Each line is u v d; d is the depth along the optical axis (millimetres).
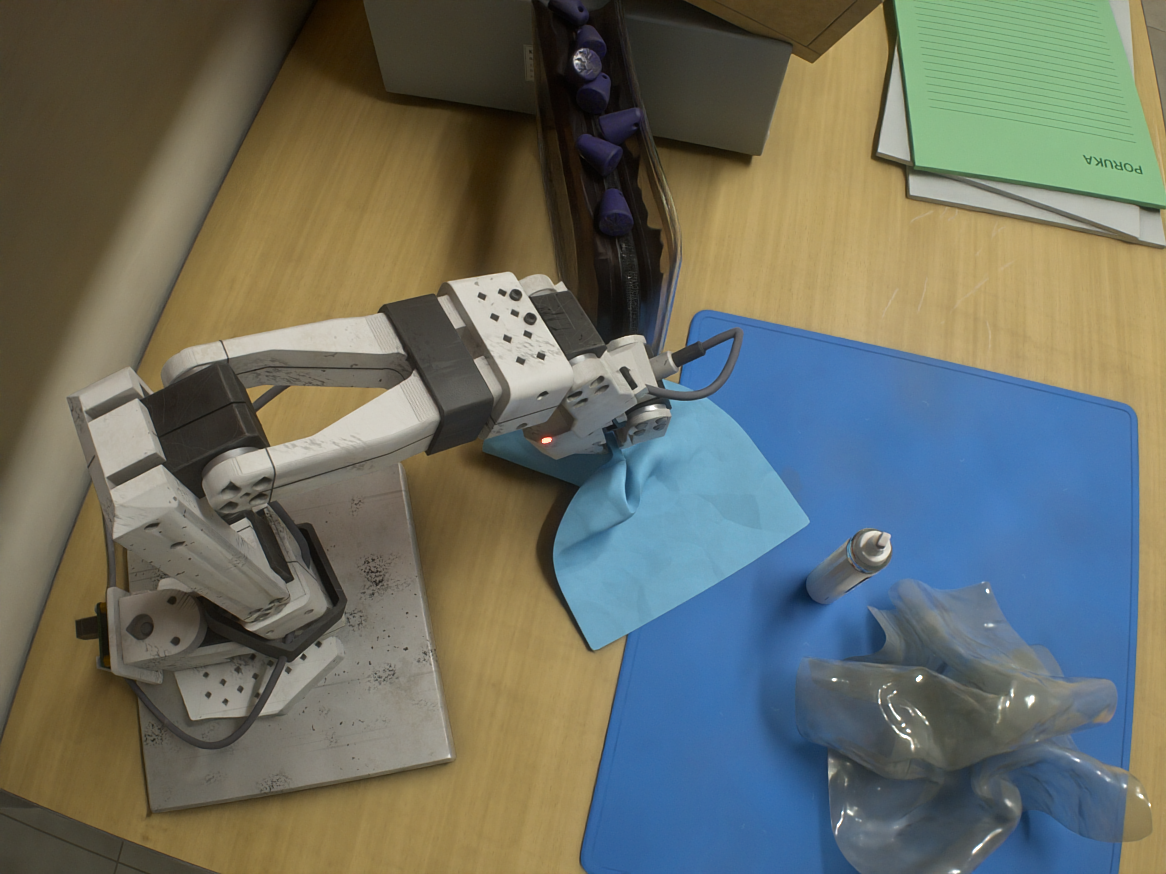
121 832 449
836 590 467
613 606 500
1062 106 631
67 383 490
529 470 533
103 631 406
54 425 485
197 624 407
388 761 454
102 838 1226
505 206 604
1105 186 602
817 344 564
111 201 494
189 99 550
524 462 517
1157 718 475
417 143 625
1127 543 514
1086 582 505
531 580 508
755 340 565
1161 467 536
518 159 620
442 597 504
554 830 456
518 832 456
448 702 482
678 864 448
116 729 471
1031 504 524
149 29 485
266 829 453
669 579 506
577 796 463
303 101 642
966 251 595
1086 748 468
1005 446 539
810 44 504
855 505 524
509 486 529
